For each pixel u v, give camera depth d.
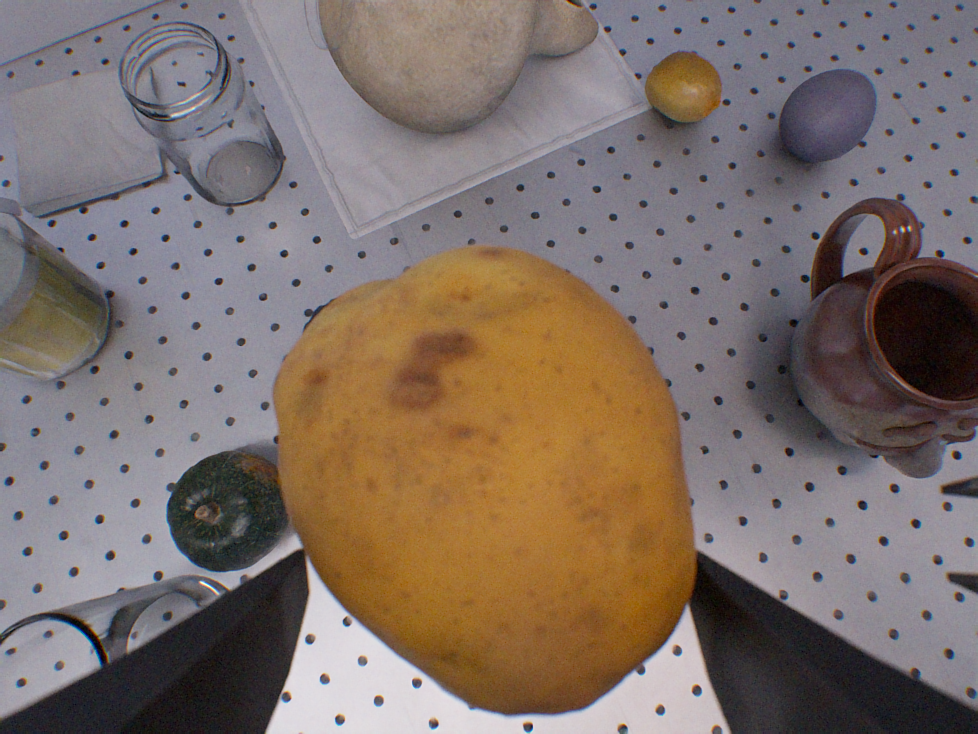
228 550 0.366
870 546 0.404
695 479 0.417
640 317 0.447
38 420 0.435
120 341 0.449
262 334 0.448
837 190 0.471
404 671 0.389
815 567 0.401
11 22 0.487
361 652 0.393
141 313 0.454
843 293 0.367
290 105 0.497
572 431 0.089
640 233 0.464
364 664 0.395
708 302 0.449
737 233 0.468
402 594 0.089
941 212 0.465
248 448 0.427
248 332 0.449
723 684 0.103
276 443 0.433
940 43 0.505
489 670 0.090
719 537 0.407
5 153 0.492
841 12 0.514
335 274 0.459
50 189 0.477
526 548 0.086
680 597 0.101
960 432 0.343
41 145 0.488
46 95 0.495
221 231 0.470
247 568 0.407
